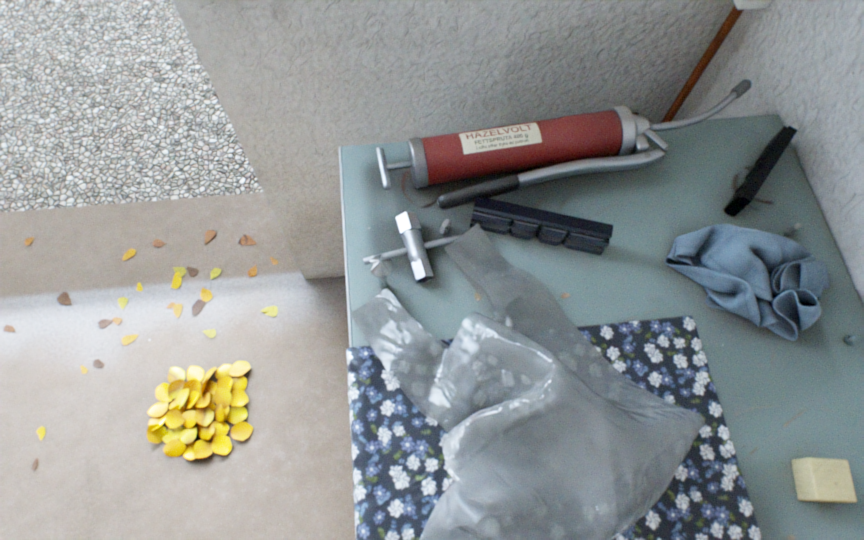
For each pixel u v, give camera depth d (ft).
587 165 2.141
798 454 1.854
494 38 2.691
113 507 4.242
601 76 3.026
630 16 2.664
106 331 4.789
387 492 1.756
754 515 1.768
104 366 4.668
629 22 2.697
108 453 4.396
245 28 2.472
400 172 2.241
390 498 1.750
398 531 1.713
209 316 4.877
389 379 1.901
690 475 1.811
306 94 2.892
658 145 2.341
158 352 4.733
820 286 2.009
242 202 5.344
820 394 1.939
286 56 2.645
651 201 2.230
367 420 1.837
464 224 2.157
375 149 2.281
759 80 2.557
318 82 2.824
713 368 1.962
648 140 2.350
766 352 1.993
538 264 2.100
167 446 4.381
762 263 1.958
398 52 2.702
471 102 3.097
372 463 1.785
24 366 4.643
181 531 4.194
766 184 2.282
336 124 3.137
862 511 1.789
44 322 4.800
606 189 2.245
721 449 1.848
